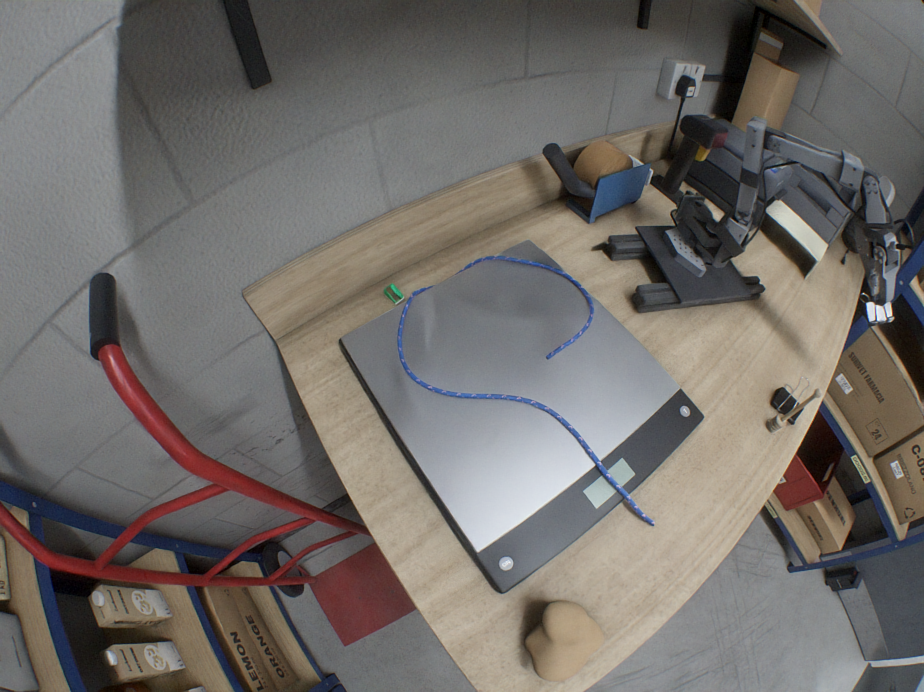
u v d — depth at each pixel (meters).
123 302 0.328
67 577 0.545
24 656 0.164
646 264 0.533
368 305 0.524
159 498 0.618
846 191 0.522
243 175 0.325
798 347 0.440
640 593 0.318
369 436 0.430
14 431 0.284
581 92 0.467
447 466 0.384
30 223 0.184
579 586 0.332
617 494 0.358
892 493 0.462
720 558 0.320
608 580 0.331
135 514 0.599
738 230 0.377
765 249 0.550
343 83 0.307
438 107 0.389
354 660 0.987
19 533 0.208
